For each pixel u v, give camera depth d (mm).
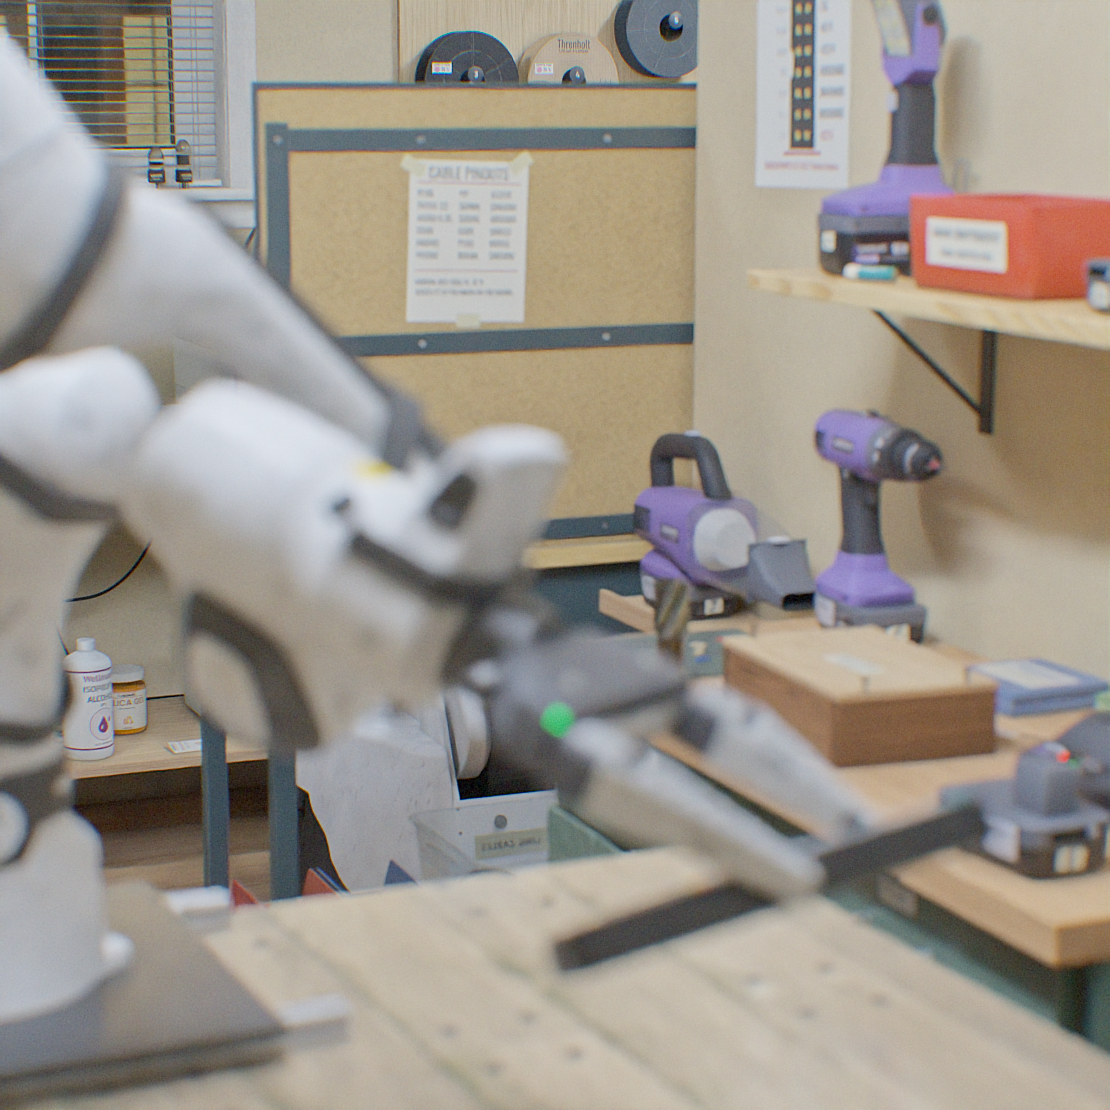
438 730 4117
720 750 1126
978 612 2605
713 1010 1553
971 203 2266
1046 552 2485
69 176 1133
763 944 1672
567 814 2622
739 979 1607
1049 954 1768
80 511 1397
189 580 1180
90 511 1402
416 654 1105
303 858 4362
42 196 1121
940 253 2319
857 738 2143
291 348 1217
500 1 5189
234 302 1196
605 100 3094
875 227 2474
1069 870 1853
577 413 3150
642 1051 1488
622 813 1018
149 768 4623
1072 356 2421
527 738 1042
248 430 1142
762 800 2154
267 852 4816
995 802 1896
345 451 1146
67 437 1380
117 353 4581
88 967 1518
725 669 2348
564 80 5221
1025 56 2459
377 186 3000
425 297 3046
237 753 4684
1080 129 2385
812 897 1031
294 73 5063
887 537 2764
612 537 3198
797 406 2931
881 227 2476
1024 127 2469
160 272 1163
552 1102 1413
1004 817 1861
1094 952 1777
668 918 1015
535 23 5226
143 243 1157
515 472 1096
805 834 2138
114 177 1153
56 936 1492
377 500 1118
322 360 1223
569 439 3152
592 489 3176
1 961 1466
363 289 3015
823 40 2816
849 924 1712
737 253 3042
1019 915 1800
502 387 3105
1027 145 2466
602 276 3132
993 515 2567
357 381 1234
